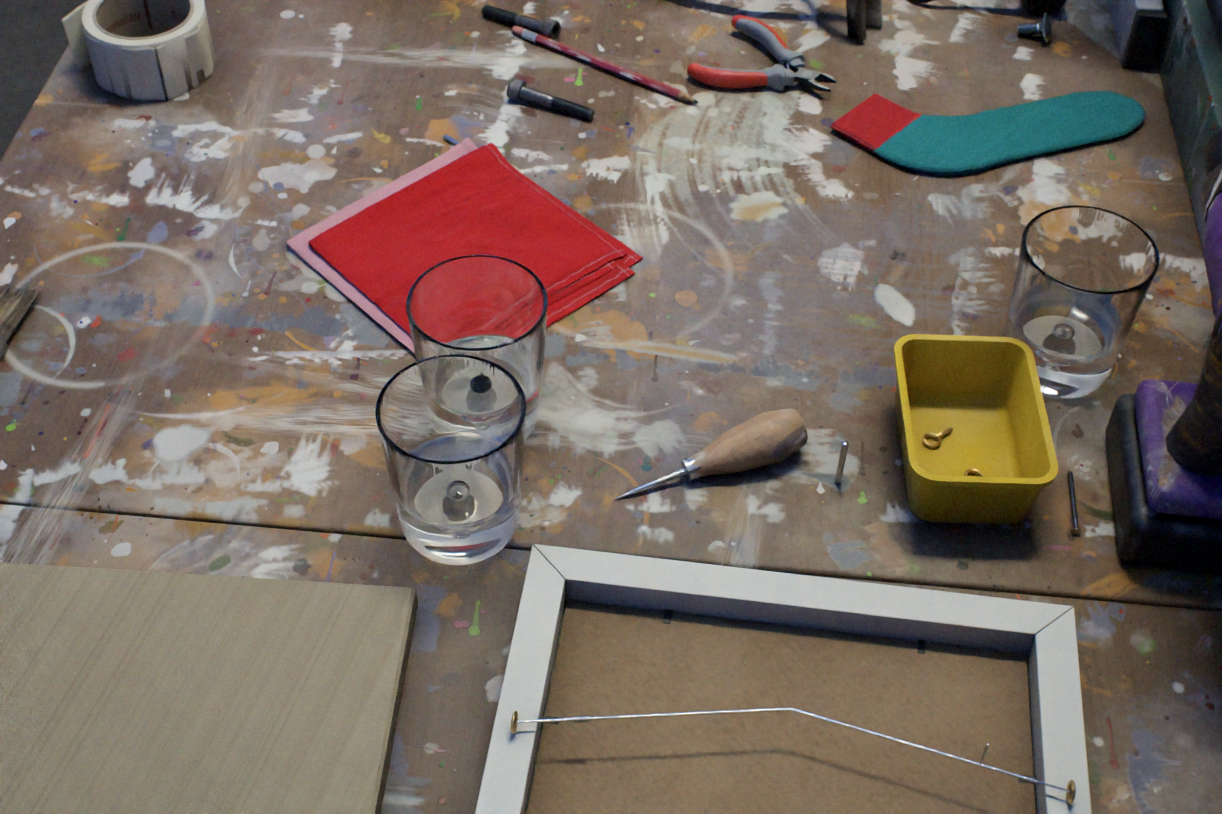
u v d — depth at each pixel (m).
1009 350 0.971
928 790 0.799
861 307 1.060
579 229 1.099
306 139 1.178
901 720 0.827
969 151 1.169
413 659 0.860
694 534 0.924
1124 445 0.928
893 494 0.947
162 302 1.053
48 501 0.934
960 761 0.811
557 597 0.856
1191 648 0.873
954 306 1.062
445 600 0.888
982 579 0.904
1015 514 0.918
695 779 0.801
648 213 1.125
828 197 1.140
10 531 0.917
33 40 2.794
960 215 1.128
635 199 1.135
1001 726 0.825
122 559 0.905
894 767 0.808
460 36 1.274
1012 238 1.112
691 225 1.116
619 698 0.834
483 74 1.239
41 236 1.097
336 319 1.044
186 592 0.866
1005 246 1.106
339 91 1.220
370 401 0.993
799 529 0.927
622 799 0.793
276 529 0.922
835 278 1.080
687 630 0.864
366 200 1.119
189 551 0.909
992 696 0.838
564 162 1.163
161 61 1.184
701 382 1.009
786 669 0.848
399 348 1.027
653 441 0.974
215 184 1.140
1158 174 1.164
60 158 1.158
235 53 1.253
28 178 1.141
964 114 1.212
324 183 1.142
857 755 0.812
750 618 0.869
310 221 1.113
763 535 0.924
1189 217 1.131
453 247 1.082
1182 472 0.878
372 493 0.941
